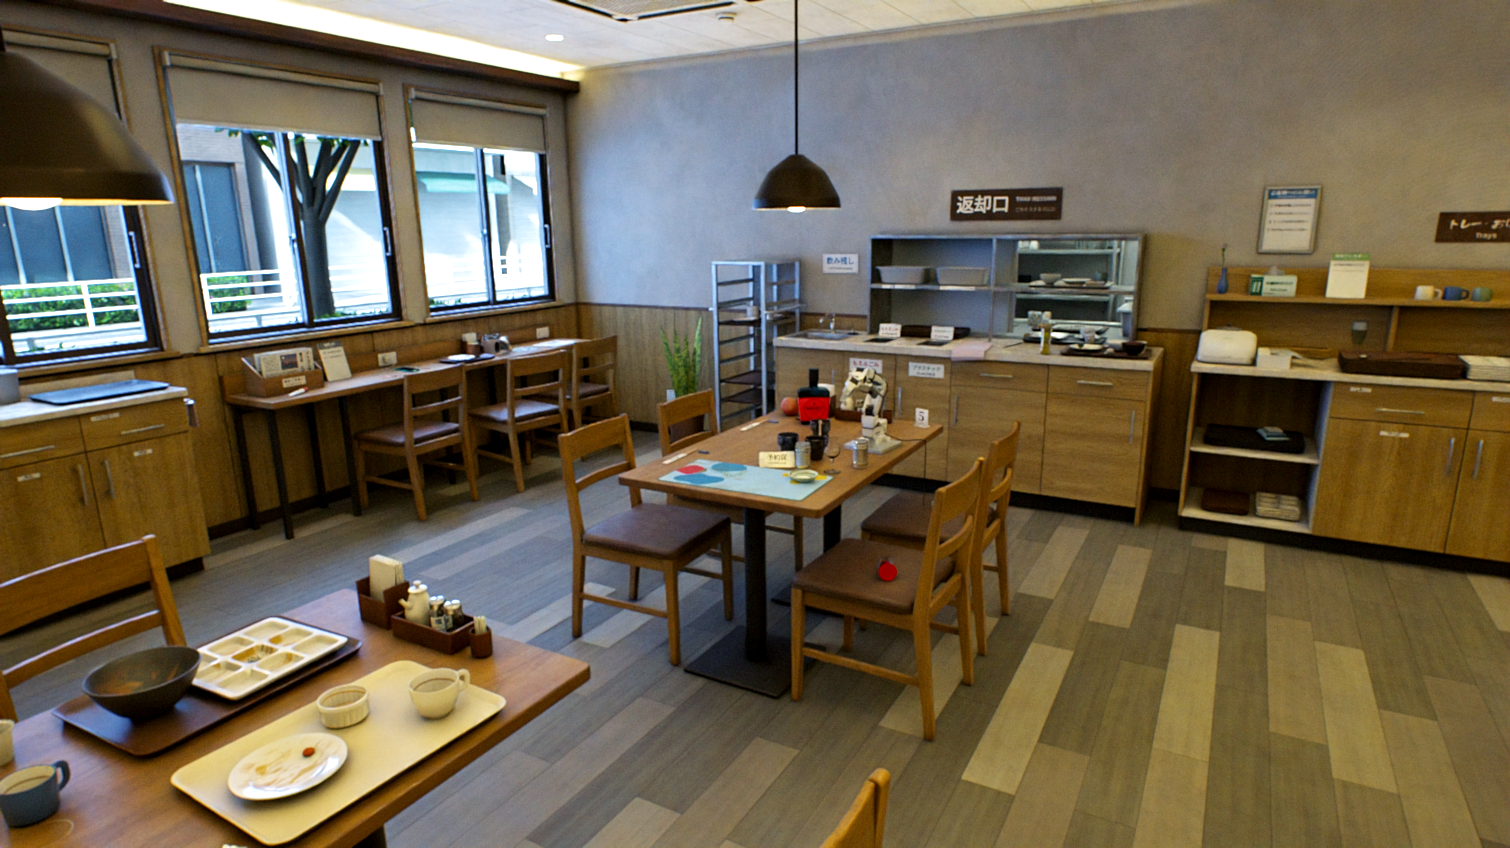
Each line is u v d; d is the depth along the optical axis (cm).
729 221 572.0
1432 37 377.5
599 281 637.5
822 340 502.2
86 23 365.2
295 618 184.9
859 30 493.4
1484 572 372.6
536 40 508.9
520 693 154.2
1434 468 367.8
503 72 546.9
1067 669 299.2
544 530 441.2
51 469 335.0
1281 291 413.1
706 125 564.9
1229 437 418.9
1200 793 234.3
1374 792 233.7
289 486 467.2
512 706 150.1
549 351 572.7
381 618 179.4
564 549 415.2
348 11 433.3
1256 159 419.2
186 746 139.9
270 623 178.0
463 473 543.8
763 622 300.9
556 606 353.7
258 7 422.9
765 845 217.1
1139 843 216.0
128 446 357.6
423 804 234.1
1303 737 258.6
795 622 274.5
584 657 312.0
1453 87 377.6
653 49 539.9
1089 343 463.1
